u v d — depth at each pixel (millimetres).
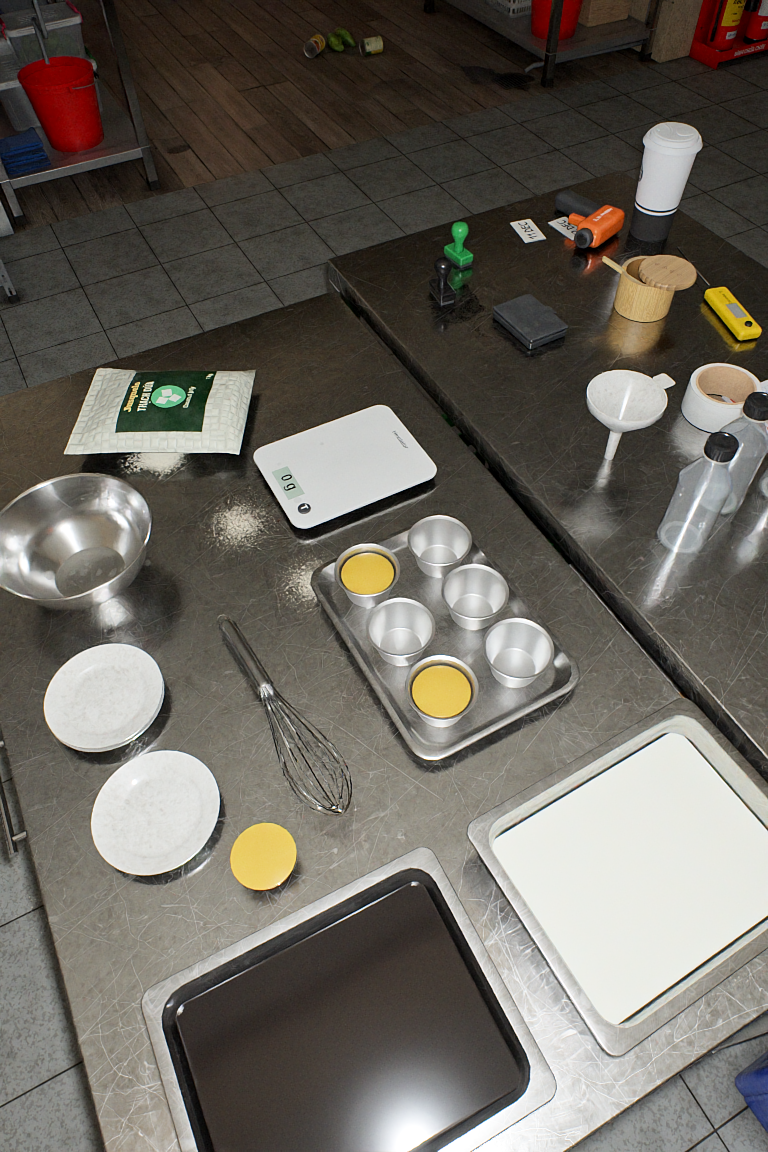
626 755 803
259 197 3203
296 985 680
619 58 3971
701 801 776
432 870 712
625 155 3354
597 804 776
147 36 4277
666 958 691
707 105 3628
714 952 693
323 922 707
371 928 707
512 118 3588
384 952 695
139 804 817
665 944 698
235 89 3839
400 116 3624
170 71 3987
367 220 3078
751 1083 1267
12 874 1586
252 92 3815
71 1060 1389
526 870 739
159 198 3214
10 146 2978
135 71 3996
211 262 2921
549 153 3379
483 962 665
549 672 902
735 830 758
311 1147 612
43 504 999
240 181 3286
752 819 764
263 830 769
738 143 3399
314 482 1072
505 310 1247
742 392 1114
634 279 1245
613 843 753
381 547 962
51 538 1015
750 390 1094
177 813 810
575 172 3274
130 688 892
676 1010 641
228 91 3827
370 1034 657
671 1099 1337
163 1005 650
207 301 2770
